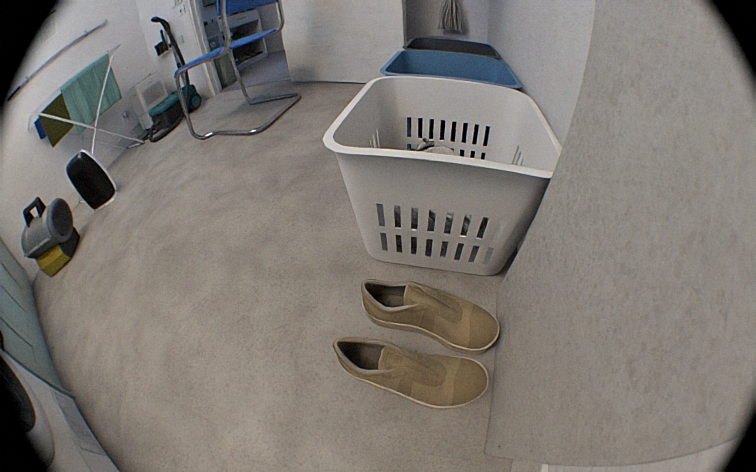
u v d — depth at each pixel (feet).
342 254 2.066
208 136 3.808
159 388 1.337
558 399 0.632
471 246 1.611
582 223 0.711
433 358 1.310
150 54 4.572
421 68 2.848
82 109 2.462
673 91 0.231
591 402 0.460
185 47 4.590
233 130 3.666
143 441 1.017
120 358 1.433
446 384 1.253
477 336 1.426
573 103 1.088
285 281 1.936
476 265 1.766
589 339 0.566
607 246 0.554
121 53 3.467
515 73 2.243
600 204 0.602
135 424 1.089
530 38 1.629
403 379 1.203
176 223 2.476
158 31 3.975
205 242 2.248
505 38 2.516
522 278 1.267
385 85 1.955
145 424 1.117
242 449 1.156
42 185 2.182
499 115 1.939
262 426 1.270
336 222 2.283
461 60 2.650
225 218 2.436
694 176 0.224
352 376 1.415
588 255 0.655
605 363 0.460
